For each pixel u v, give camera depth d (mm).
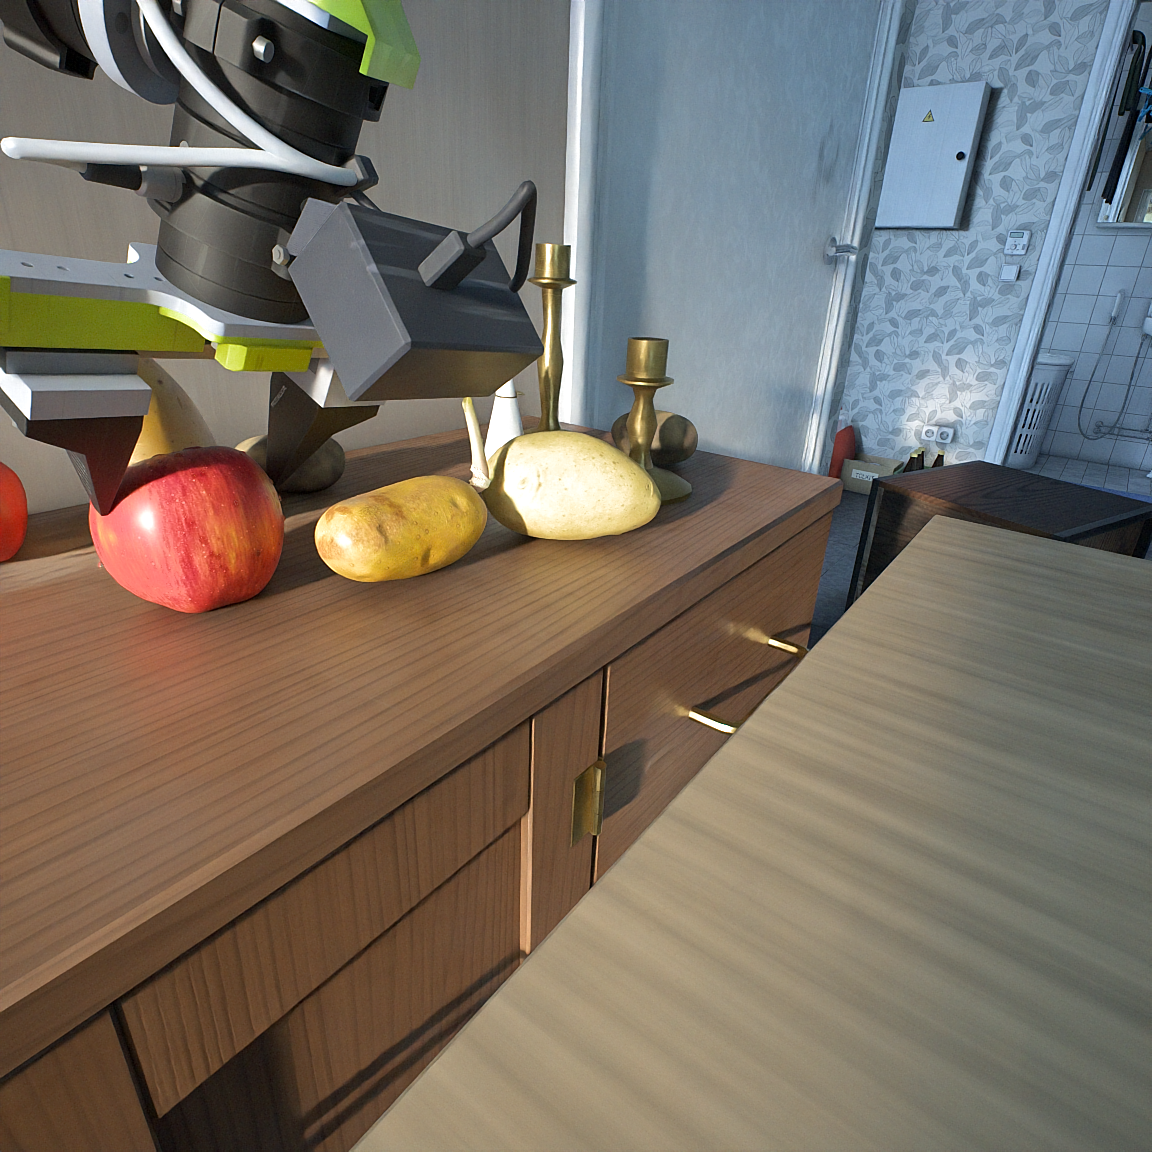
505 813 313
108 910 179
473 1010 350
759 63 971
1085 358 4090
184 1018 204
